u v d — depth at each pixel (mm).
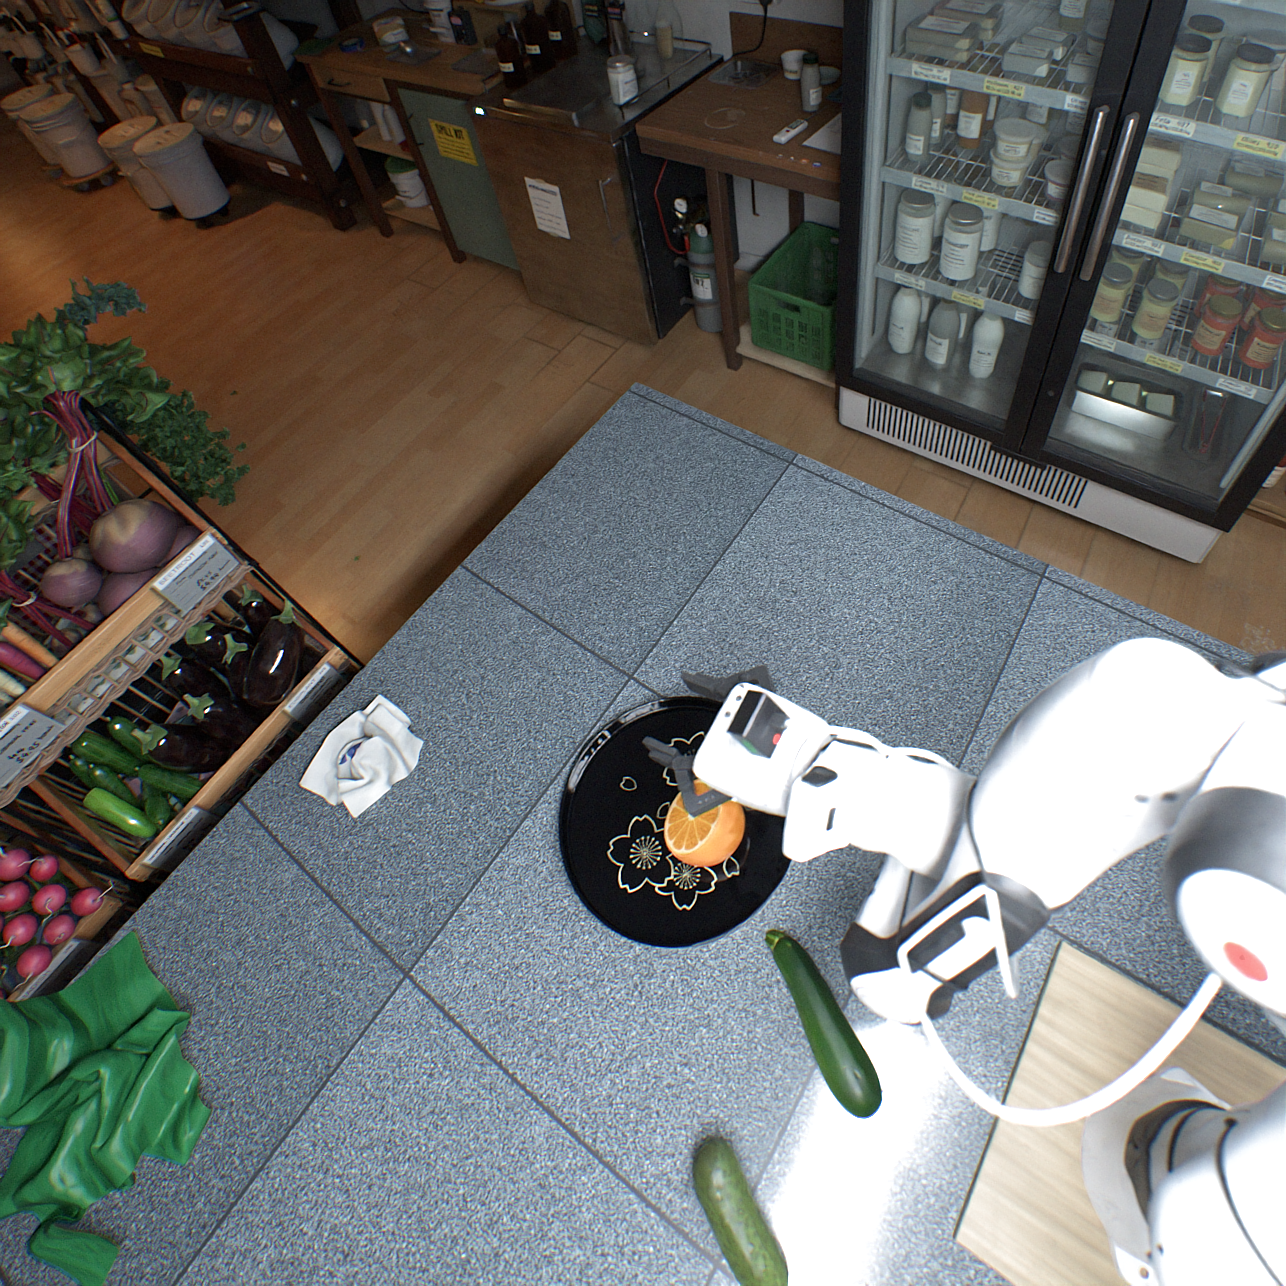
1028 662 1023
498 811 933
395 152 2987
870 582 1124
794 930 827
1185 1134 534
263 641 1333
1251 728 350
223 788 1261
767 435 2463
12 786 980
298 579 2196
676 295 2676
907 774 603
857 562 1148
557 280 2696
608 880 869
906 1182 671
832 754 623
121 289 1285
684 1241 651
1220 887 290
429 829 920
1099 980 757
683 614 1108
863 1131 700
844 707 1001
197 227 3663
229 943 836
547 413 2590
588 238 2436
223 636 1396
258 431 2629
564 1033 770
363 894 870
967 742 958
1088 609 1069
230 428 2650
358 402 2692
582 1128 713
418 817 930
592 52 2477
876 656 1046
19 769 985
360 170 3157
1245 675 392
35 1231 660
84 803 1231
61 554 1034
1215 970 307
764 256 2951
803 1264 635
